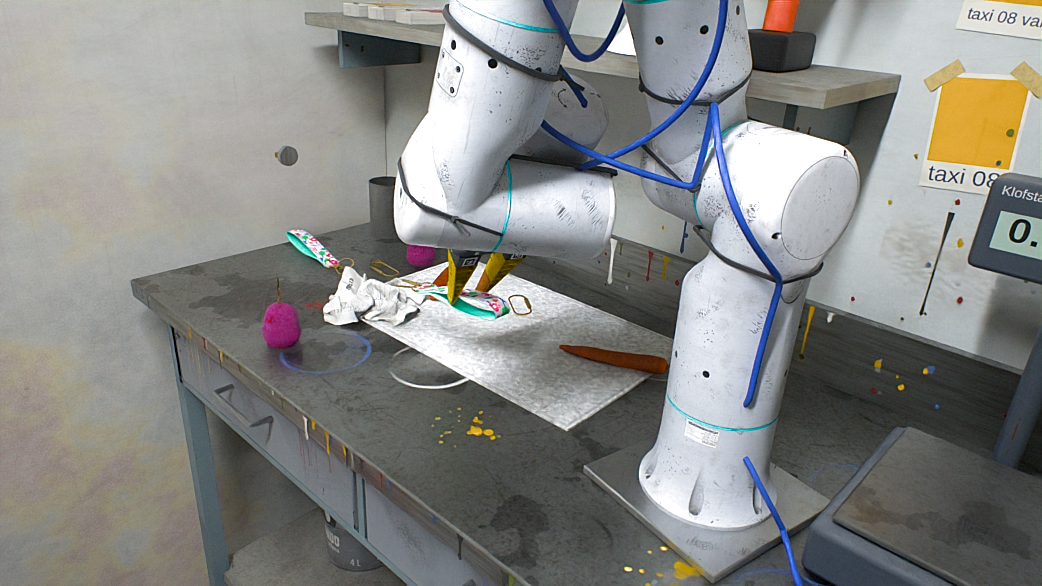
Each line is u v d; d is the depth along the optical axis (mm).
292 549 1712
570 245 726
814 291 1112
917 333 1025
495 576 764
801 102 811
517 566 750
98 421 1460
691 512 813
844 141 1001
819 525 729
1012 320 940
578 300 1359
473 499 840
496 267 1008
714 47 601
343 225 1742
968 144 921
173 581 1709
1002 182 750
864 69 981
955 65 907
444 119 631
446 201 664
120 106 1309
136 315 1448
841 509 733
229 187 1504
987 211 765
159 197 1408
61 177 1276
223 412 1303
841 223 687
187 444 1503
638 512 819
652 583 739
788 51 891
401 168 692
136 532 1599
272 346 1135
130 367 1472
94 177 1314
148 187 1387
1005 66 874
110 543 1562
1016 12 853
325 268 1438
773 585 745
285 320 1119
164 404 1551
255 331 1185
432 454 913
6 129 1197
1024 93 868
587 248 735
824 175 648
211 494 1548
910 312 1024
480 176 651
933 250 982
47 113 1232
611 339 1214
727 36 644
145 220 1402
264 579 1627
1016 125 881
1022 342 939
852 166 664
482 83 600
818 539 726
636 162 1274
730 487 792
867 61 976
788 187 635
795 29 1029
